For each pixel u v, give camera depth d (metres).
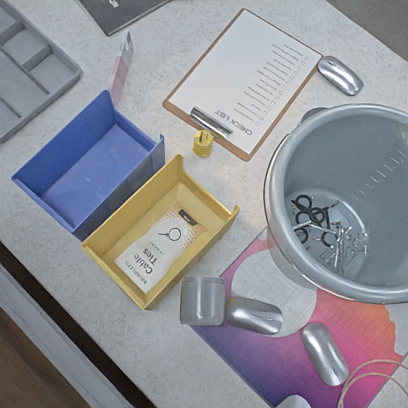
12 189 0.857
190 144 0.896
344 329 0.796
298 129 0.610
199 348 0.780
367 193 0.802
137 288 0.804
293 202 0.838
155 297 0.684
